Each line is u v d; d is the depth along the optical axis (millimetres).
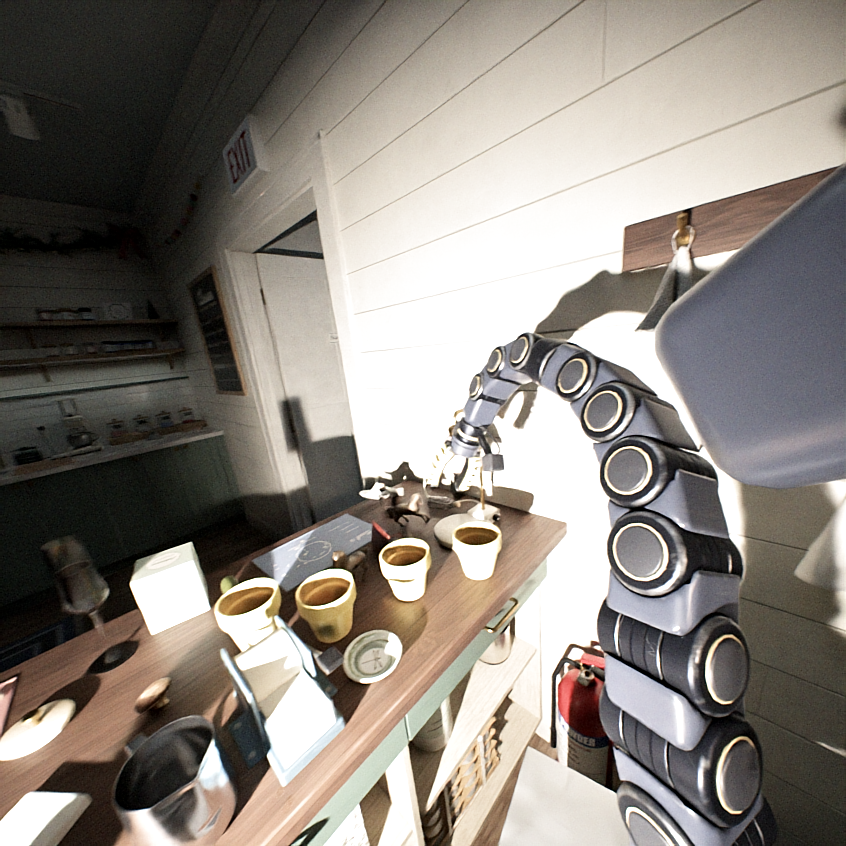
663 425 245
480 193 832
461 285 940
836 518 549
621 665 222
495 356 455
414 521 1010
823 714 660
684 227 554
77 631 2015
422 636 608
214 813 365
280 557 894
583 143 666
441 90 827
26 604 2276
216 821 366
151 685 531
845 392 55
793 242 57
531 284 810
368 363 1314
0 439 2447
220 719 502
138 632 690
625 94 605
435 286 1000
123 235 2698
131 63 1438
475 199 845
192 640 654
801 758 705
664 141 588
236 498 3091
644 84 586
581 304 748
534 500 974
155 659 620
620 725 223
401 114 918
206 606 727
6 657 1873
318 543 941
